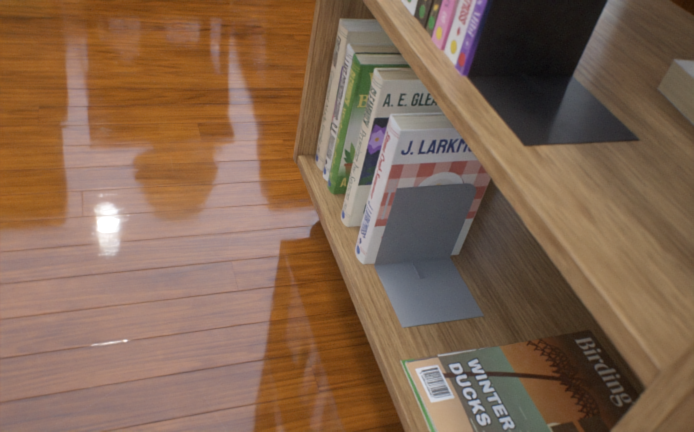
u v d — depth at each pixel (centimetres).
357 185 88.4
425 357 77.7
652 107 61.9
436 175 80.5
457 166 80.5
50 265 93.8
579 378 78.7
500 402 74.0
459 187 82.5
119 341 86.1
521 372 77.8
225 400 82.2
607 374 79.9
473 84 59.2
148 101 129.3
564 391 76.8
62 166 110.3
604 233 45.7
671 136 58.2
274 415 81.8
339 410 83.9
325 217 94.3
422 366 75.8
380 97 79.2
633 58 70.0
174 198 109.0
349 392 86.2
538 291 90.3
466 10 59.3
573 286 43.4
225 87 138.3
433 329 81.6
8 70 128.8
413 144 75.7
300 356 89.2
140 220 103.7
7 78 126.7
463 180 82.6
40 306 88.2
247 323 91.9
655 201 49.9
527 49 60.0
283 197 114.2
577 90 61.8
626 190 50.4
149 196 108.4
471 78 60.0
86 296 90.7
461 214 86.4
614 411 75.9
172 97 131.8
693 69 62.2
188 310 91.8
